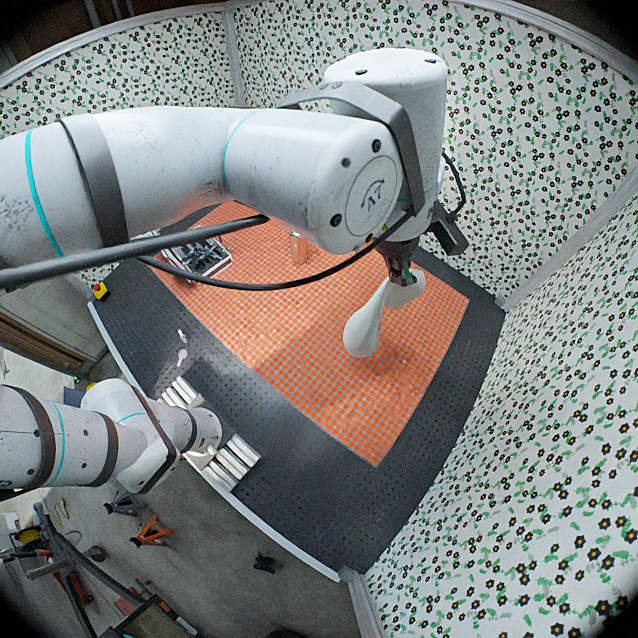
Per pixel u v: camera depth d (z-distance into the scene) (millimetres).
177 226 1158
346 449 703
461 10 274
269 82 823
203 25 539
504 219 704
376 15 400
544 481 276
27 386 1410
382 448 702
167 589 860
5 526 635
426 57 103
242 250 1063
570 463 246
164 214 149
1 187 53
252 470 665
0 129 255
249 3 469
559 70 246
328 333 884
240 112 165
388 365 830
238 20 576
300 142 120
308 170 119
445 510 480
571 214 497
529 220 631
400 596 330
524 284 801
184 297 947
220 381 795
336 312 923
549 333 532
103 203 102
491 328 902
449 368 824
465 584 242
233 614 830
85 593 673
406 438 715
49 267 51
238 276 996
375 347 657
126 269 1028
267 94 888
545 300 637
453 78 458
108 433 227
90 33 271
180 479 1260
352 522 593
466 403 762
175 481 1250
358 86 112
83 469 170
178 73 652
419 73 100
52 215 83
